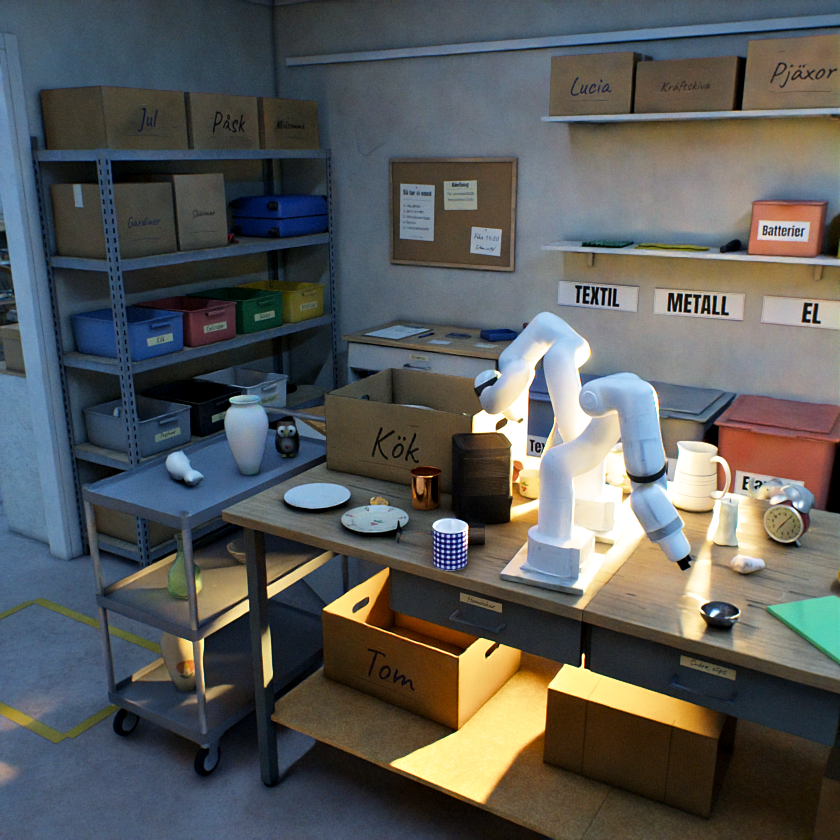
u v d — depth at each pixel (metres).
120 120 3.578
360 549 2.176
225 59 4.567
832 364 3.746
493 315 4.551
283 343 5.305
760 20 3.539
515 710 2.628
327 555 3.051
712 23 3.659
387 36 4.470
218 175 4.112
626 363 4.233
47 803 2.621
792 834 2.144
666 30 3.736
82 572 4.074
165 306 4.422
